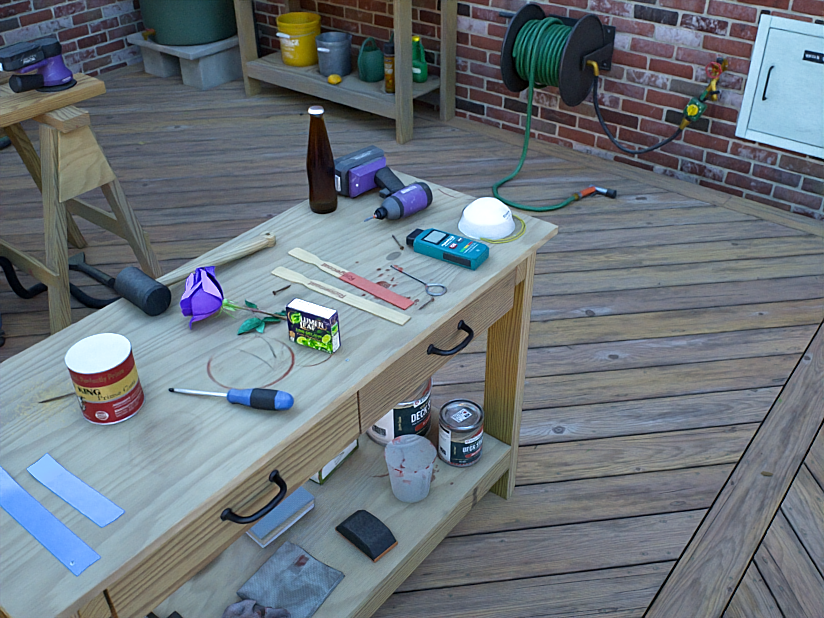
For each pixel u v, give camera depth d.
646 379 2.508
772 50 3.139
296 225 1.683
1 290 2.934
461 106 4.248
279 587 1.646
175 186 3.622
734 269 3.033
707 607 1.837
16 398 1.238
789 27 3.064
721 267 3.044
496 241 1.626
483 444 1.997
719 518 2.052
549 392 2.461
